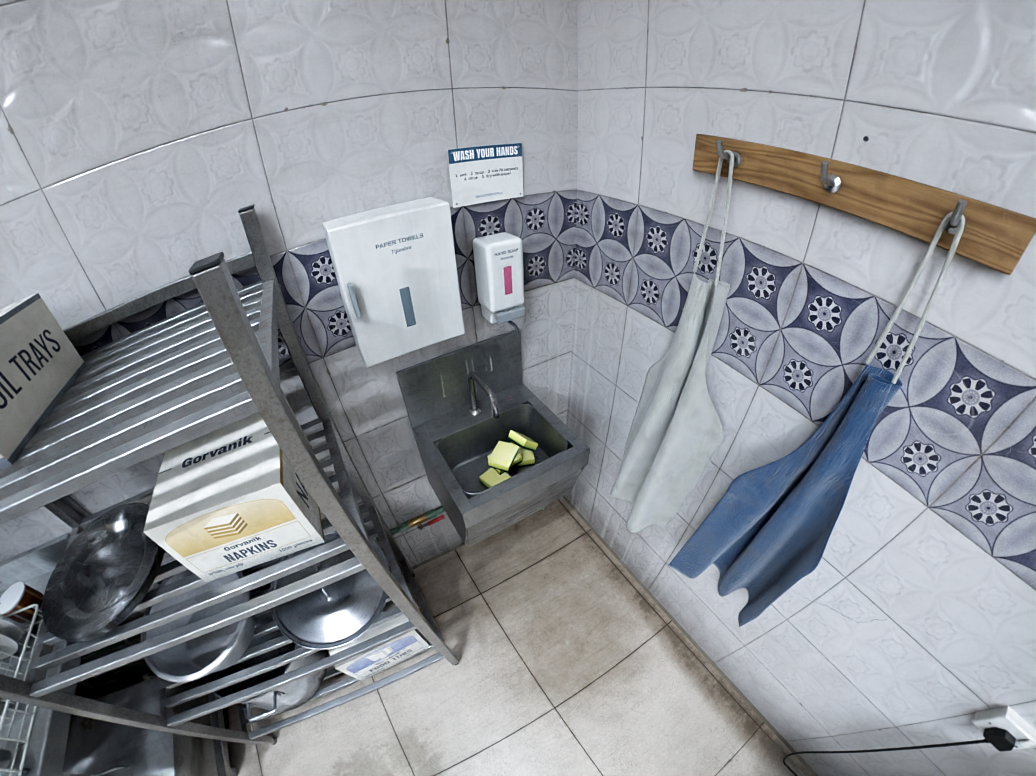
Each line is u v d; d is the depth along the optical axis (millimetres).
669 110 667
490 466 1152
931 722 461
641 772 945
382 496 1316
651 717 1101
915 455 472
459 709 1174
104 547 592
